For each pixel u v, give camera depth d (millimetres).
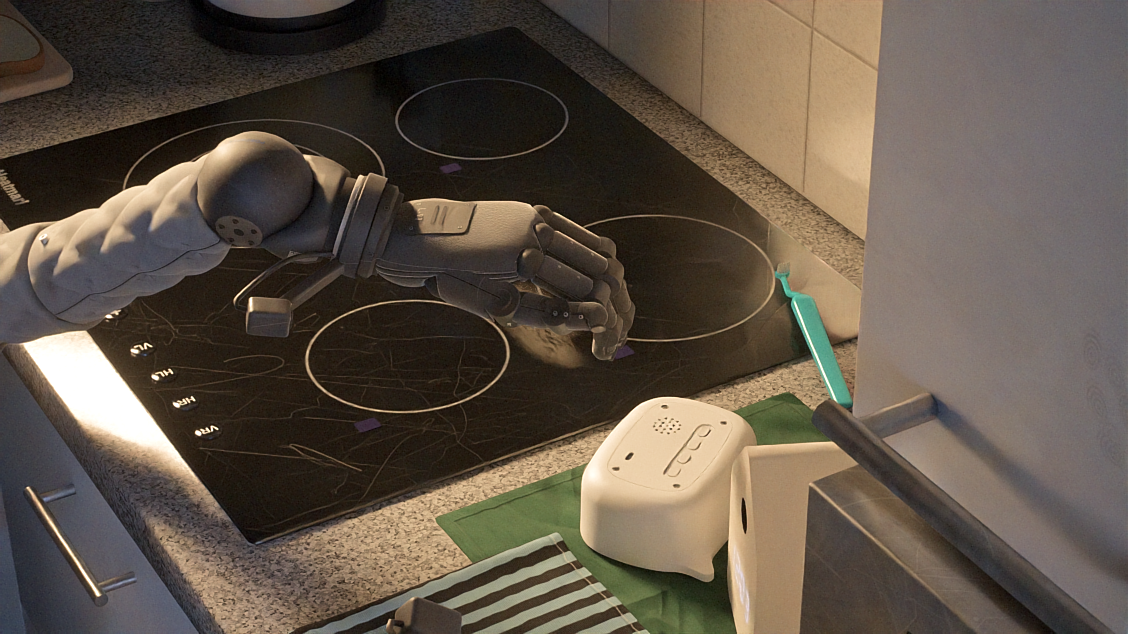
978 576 776
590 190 1906
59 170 1939
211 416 1644
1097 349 688
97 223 1534
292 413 1646
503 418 1640
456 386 1673
